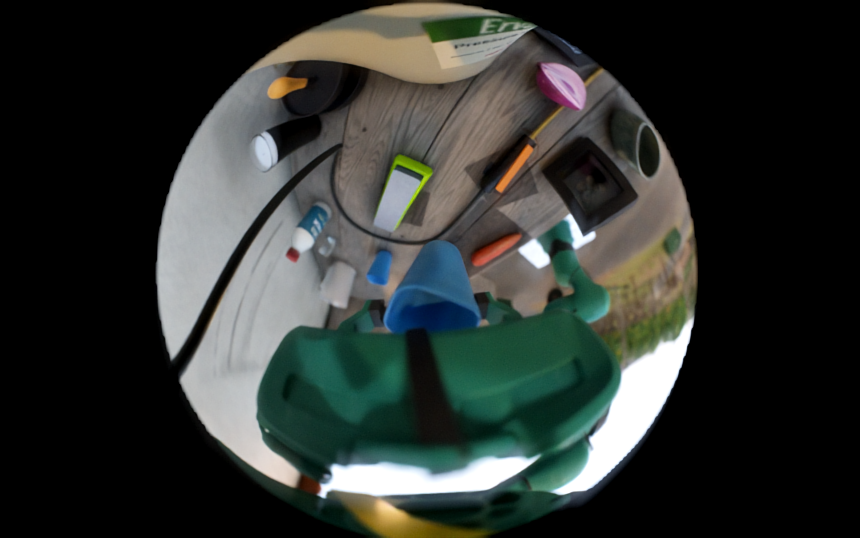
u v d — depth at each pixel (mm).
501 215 294
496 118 124
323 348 61
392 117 146
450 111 132
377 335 73
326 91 59
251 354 189
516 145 143
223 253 98
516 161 150
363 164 229
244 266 177
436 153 204
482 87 83
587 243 1088
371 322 111
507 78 55
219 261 89
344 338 69
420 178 221
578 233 415
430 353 57
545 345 53
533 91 57
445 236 390
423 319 144
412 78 66
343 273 586
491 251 359
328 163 217
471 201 265
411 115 143
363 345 66
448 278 106
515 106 94
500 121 127
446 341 67
